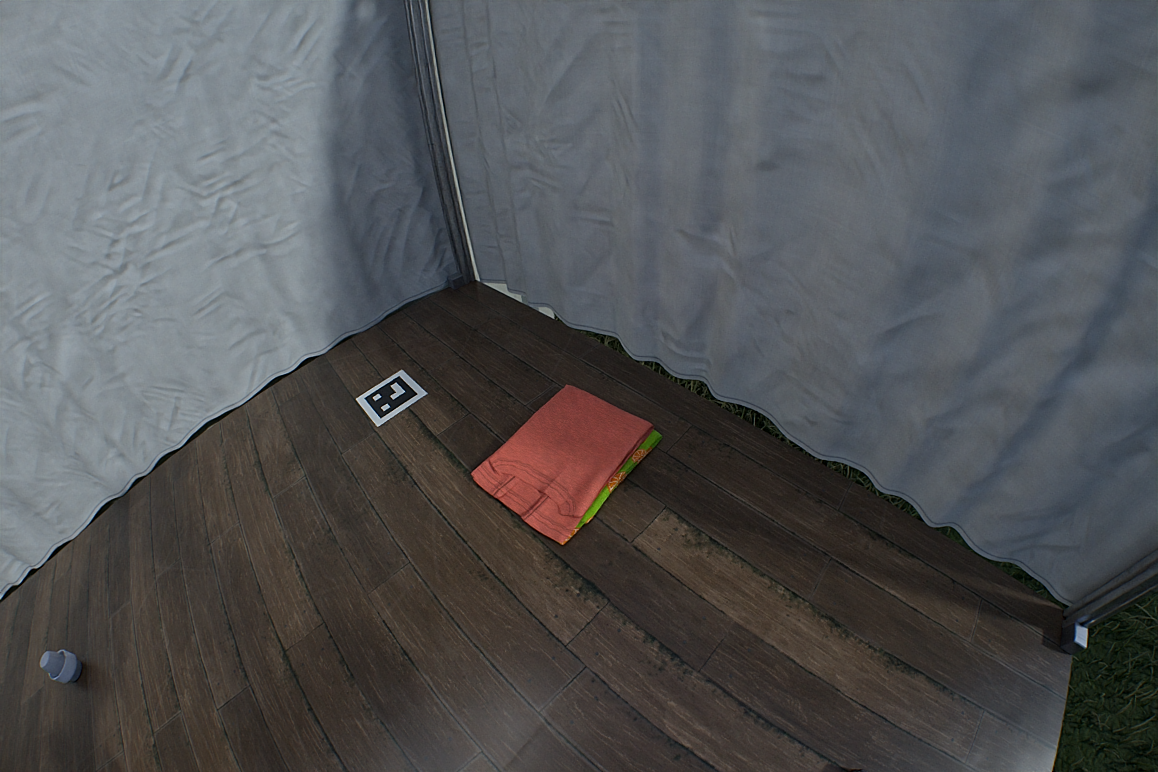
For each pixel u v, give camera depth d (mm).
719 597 387
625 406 598
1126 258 148
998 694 244
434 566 421
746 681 321
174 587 356
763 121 337
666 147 436
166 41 258
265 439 567
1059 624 270
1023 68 150
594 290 676
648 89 394
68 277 289
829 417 465
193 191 421
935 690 272
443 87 615
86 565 338
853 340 394
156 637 297
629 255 562
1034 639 271
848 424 455
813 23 250
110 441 424
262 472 516
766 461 512
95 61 192
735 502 471
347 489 498
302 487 498
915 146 250
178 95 320
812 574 394
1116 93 103
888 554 397
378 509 476
